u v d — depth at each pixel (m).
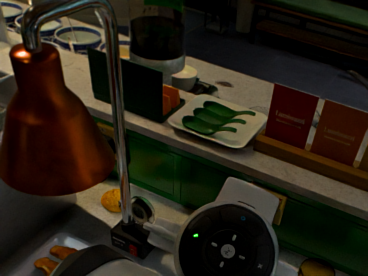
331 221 0.905
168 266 0.925
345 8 3.812
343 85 3.691
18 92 0.534
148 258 0.934
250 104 1.519
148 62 1.192
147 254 0.933
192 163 0.979
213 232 0.287
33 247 0.935
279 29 4.092
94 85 0.998
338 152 0.885
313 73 3.800
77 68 1.129
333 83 3.697
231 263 0.283
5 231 0.848
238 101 1.525
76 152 0.565
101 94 1.006
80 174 0.578
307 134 0.891
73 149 0.561
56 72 0.519
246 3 4.095
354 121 0.827
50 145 0.545
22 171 0.559
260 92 1.595
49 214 0.953
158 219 0.495
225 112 1.030
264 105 1.526
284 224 0.971
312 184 0.880
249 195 0.438
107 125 1.025
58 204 0.969
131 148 1.039
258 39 4.237
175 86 1.398
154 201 1.089
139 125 0.966
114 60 0.646
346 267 0.970
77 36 1.614
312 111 0.853
